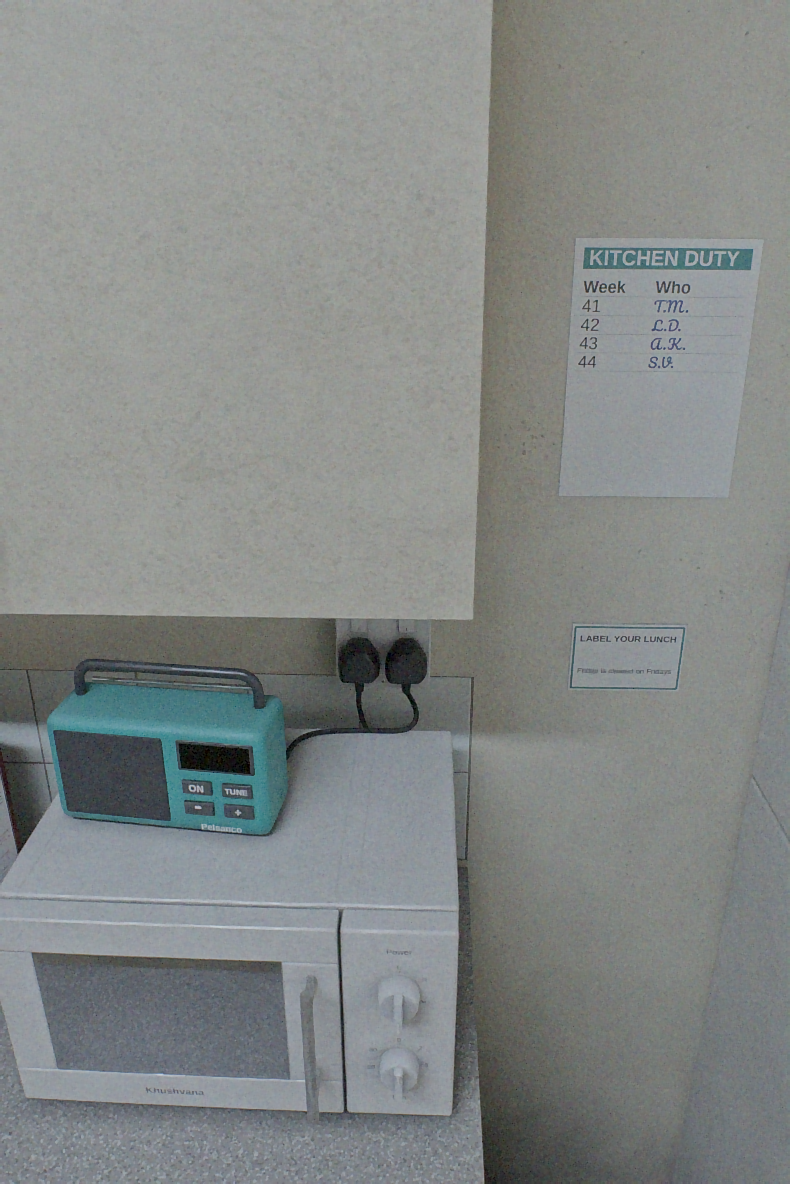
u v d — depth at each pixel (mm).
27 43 651
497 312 1029
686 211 979
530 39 920
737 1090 1254
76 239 704
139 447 768
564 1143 1571
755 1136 1180
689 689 1208
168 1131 932
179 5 638
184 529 796
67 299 722
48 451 773
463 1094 973
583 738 1244
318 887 889
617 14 908
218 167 680
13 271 715
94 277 715
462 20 635
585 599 1163
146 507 789
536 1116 1546
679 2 901
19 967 874
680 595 1156
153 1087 933
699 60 921
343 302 715
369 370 735
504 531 1132
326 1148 915
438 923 845
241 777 920
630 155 959
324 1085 921
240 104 662
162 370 742
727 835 1298
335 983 864
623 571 1146
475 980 1427
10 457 776
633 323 1026
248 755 907
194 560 807
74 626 1208
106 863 921
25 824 1339
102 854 935
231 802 935
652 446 1080
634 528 1123
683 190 970
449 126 662
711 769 1256
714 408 1059
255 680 934
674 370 1044
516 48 924
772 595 1150
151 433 763
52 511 794
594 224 988
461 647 1197
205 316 723
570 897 1354
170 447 767
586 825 1301
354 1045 896
